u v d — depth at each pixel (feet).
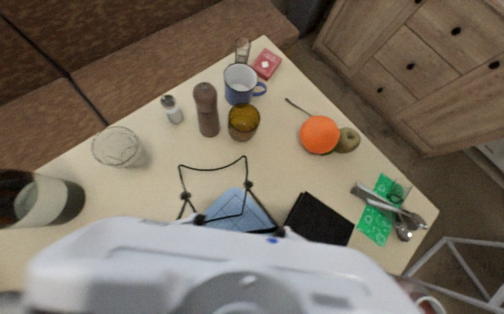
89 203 1.352
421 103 4.098
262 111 1.779
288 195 1.600
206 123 1.381
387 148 4.852
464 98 3.547
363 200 1.697
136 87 2.655
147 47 2.856
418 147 4.854
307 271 0.364
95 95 2.533
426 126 4.334
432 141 4.440
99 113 2.721
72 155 1.420
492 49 2.930
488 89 3.245
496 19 2.734
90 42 2.512
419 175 4.784
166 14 2.922
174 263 0.327
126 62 2.734
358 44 4.316
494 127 3.490
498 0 2.619
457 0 2.885
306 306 0.273
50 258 0.247
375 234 1.623
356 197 1.694
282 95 1.864
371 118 5.032
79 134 2.368
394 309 0.297
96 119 2.464
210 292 0.265
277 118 1.784
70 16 2.180
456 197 4.781
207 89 1.106
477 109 3.509
